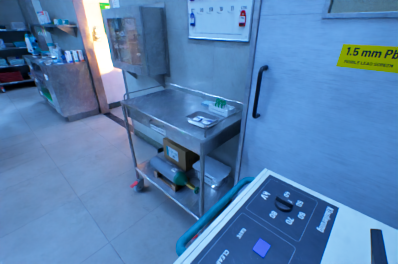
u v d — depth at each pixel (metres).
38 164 2.084
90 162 2.122
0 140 2.511
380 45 0.567
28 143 2.452
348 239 0.421
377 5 0.741
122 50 1.951
